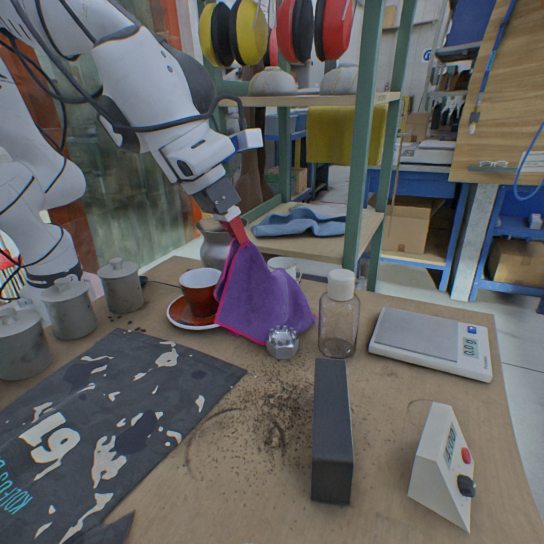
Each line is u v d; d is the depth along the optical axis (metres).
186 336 0.642
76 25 0.579
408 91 7.503
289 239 0.976
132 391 0.521
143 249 3.396
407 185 2.406
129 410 0.490
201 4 0.752
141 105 0.454
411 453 0.429
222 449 0.438
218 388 0.522
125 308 0.710
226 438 0.452
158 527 0.364
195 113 0.488
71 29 0.581
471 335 0.598
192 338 0.637
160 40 0.578
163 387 0.526
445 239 2.866
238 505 0.380
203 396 0.509
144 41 0.440
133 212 4.469
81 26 0.522
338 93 0.748
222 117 0.849
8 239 1.930
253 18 0.649
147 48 0.441
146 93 0.448
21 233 0.816
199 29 0.691
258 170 1.263
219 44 0.685
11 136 0.762
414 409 0.487
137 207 4.664
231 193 0.523
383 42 7.350
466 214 2.601
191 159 0.446
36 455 0.430
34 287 0.901
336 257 0.863
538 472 1.398
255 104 0.791
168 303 0.746
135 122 0.475
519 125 1.946
